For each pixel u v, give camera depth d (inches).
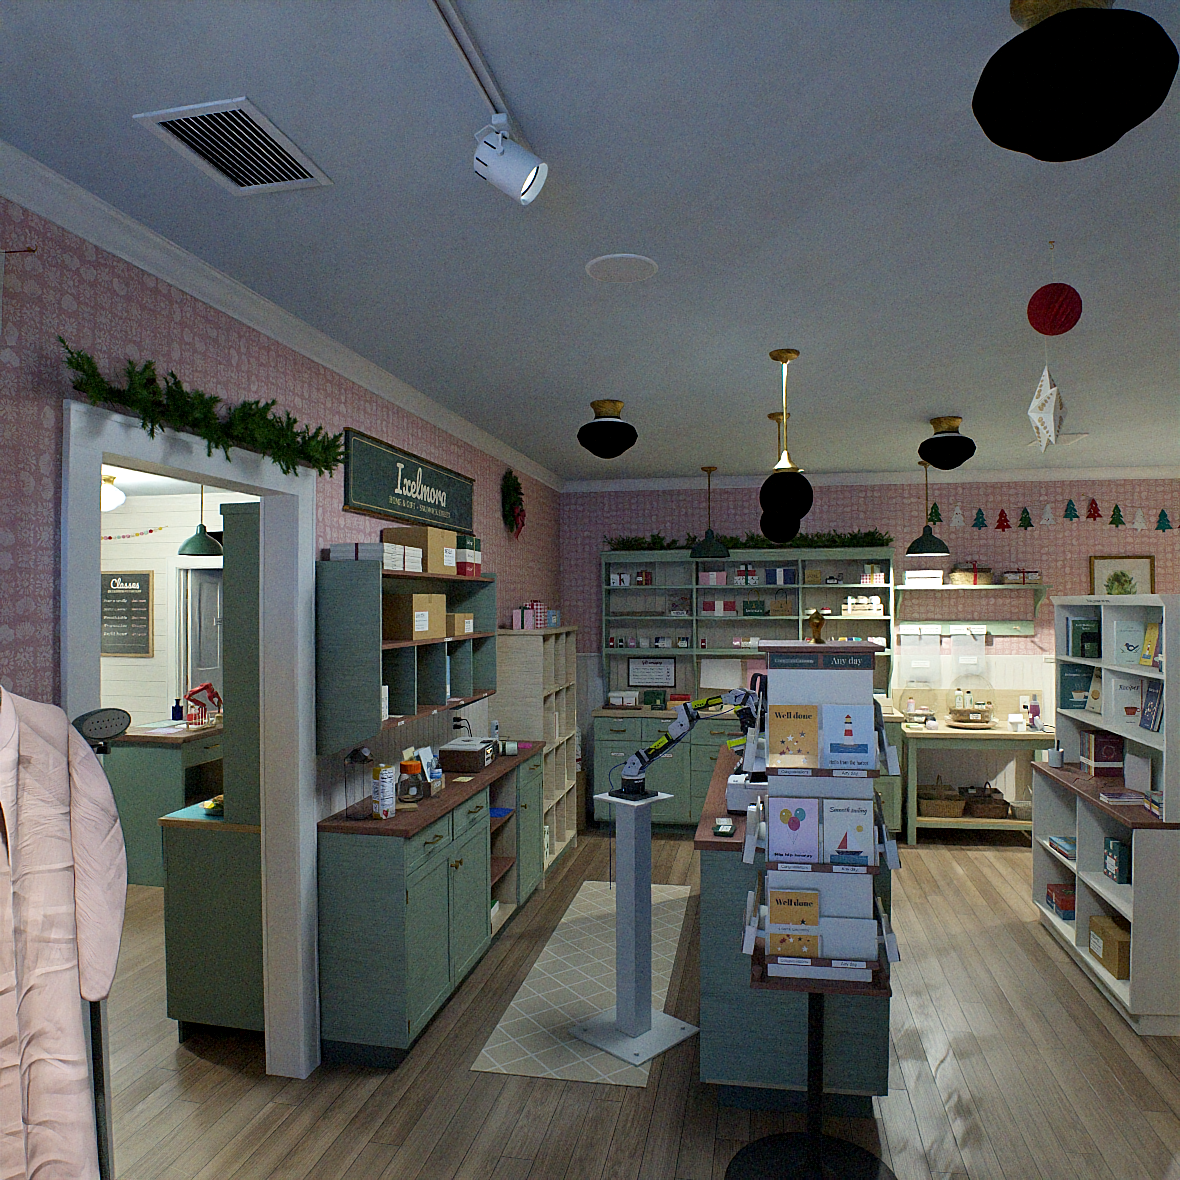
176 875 127.13
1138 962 126.26
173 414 87.82
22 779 57.57
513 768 178.17
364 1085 116.37
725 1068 110.68
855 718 88.13
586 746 274.99
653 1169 98.55
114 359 84.70
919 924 174.94
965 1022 132.79
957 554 254.77
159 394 85.29
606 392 158.37
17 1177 57.08
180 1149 100.83
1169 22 53.95
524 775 182.87
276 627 119.28
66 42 55.85
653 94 64.03
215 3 52.79
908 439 204.34
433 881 131.56
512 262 96.86
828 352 132.55
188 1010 126.53
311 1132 105.24
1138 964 126.25
